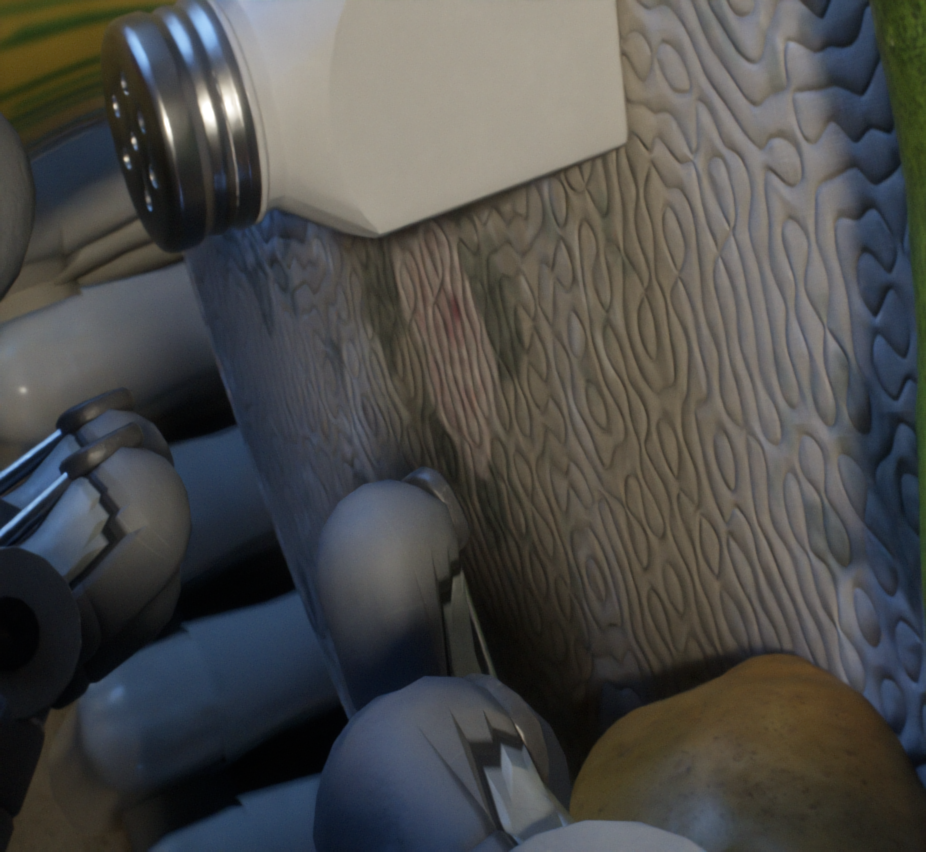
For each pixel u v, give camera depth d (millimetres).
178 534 275
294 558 857
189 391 1056
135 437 276
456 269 636
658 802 453
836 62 436
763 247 479
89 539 271
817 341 469
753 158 473
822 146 448
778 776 449
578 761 648
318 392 777
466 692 182
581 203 553
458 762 174
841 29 431
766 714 460
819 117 446
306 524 829
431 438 689
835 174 446
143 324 1008
